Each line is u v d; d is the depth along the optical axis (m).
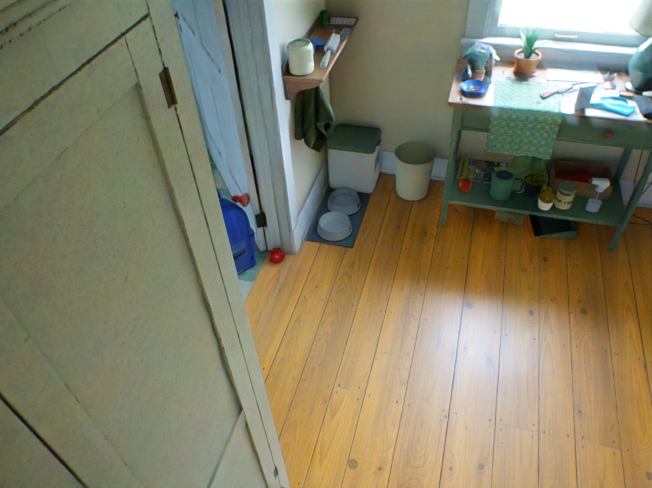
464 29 2.669
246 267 2.829
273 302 2.676
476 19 2.603
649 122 2.260
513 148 2.510
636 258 2.779
